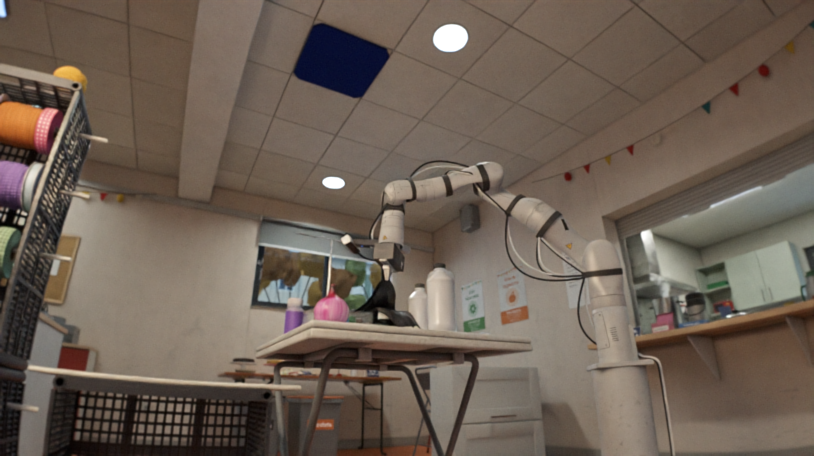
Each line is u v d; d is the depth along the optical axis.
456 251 5.591
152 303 4.075
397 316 1.120
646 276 4.566
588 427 3.356
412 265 5.847
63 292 3.664
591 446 3.288
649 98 3.421
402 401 5.072
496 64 3.103
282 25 2.741
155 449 0.799
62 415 0.655
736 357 2.478
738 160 2.764
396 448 4.614
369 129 3.851
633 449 0.891
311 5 2.600
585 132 3.906
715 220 5.043
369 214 5.626
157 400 0.834
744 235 5.487
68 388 0.610
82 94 0.795
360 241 1.245
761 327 2.379
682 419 2.698
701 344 2.536
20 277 0.645
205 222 4.631
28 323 0.718
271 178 4.688
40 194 0.681
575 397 3.538
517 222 4.637
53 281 3.652
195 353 4.123
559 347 3.807
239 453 0.878
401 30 2.805
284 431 1.036
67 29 2.609
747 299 5.029
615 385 0.958
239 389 0.748
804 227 4.783
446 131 3.890
